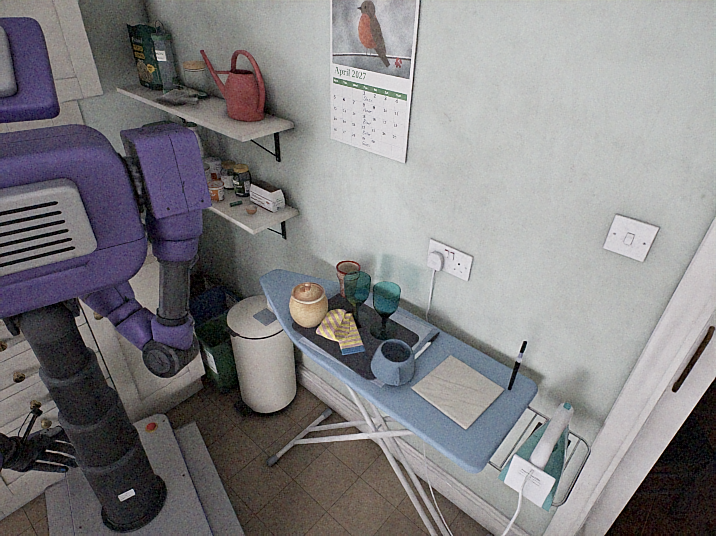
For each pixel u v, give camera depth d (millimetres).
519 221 1147
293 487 1890
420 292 1494
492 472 1633
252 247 2121
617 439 1199
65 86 1517
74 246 891
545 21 921
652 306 1015
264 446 2043
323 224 1689
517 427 1454
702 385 1166
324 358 1302
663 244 947
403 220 1411
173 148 980
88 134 948
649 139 886
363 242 1580
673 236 929
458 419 1138
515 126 1052
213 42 1674
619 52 860
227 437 2075
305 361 2243
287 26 1396
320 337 1367
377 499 1859
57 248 875
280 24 1413
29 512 1774
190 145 997
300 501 1842
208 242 2418
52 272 940
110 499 1377
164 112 2116
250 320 1914
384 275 1578
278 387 2091
